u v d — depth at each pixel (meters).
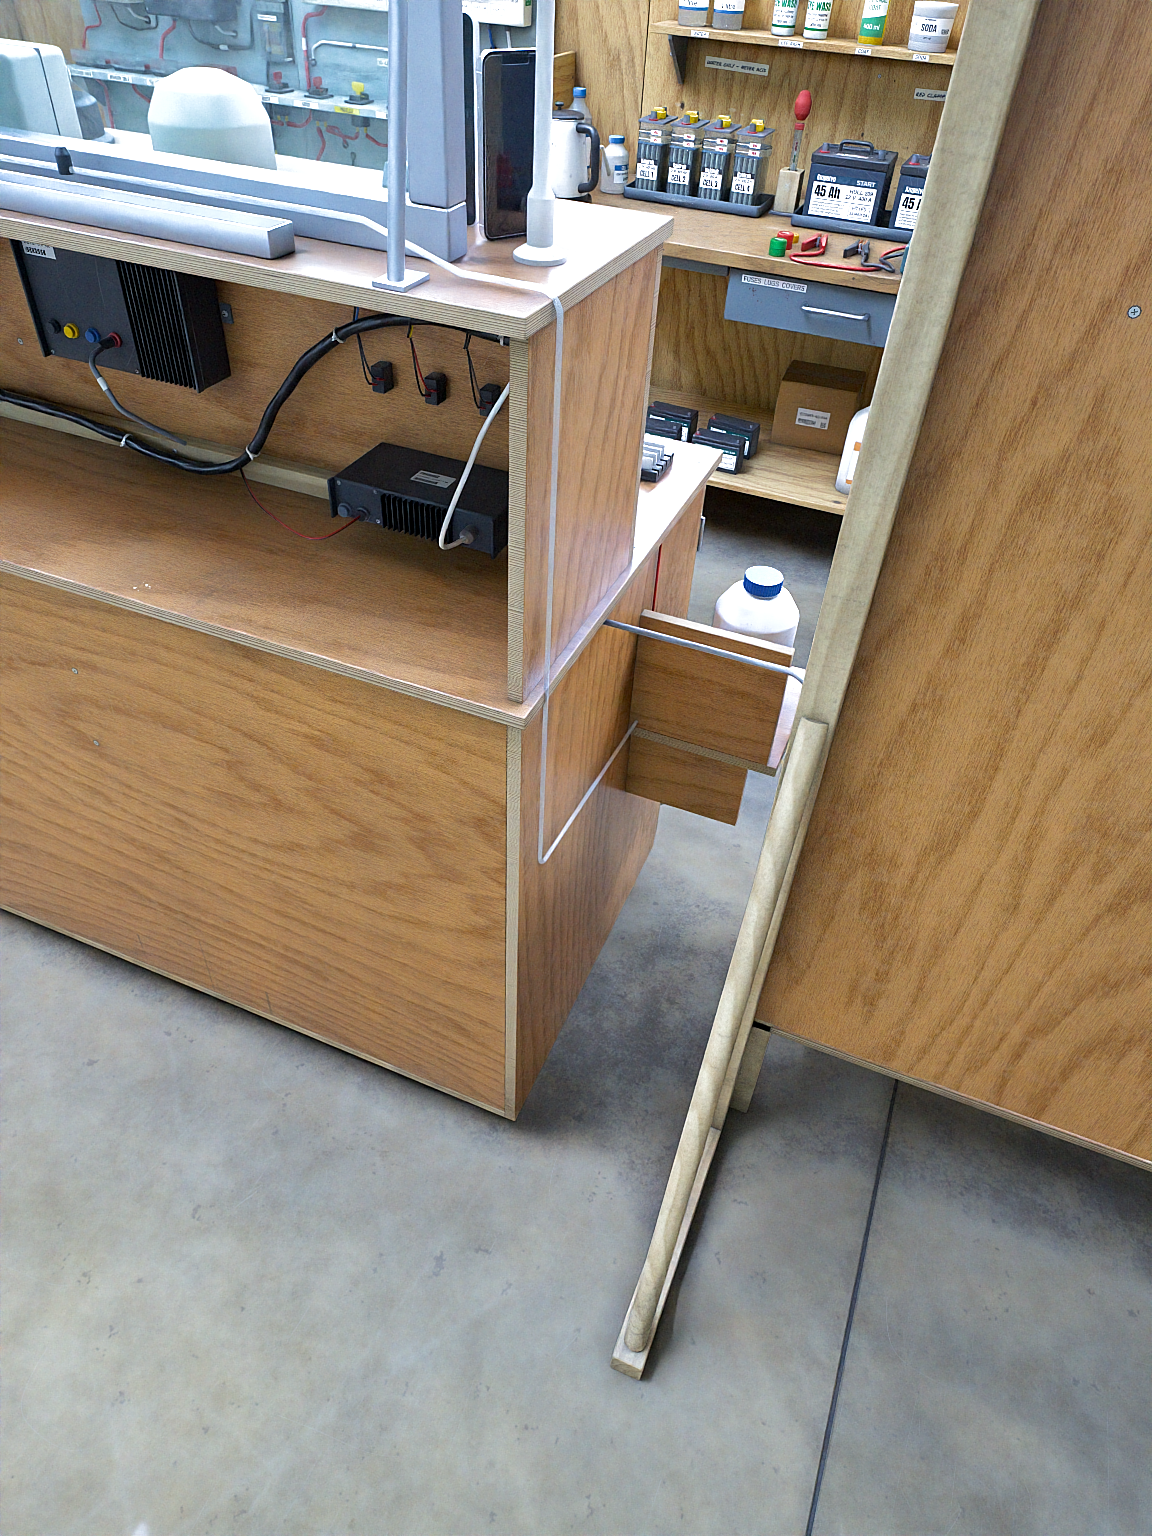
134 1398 1.371
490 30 3.008
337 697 1.173
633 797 1.762
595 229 0.995
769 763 1.508
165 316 1.252
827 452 3.203
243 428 1.401
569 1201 1.605
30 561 1.228
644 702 1.521
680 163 2.858
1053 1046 1.322
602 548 1.171
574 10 2.999
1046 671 1.014
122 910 1.711
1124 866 1.116
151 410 1.445
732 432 3.106
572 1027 1.847
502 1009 1.440
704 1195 1.623
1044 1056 1.339
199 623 1.157
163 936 1.710
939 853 1.203
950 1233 1.597
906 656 1.064
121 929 1.756
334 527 1.328
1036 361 0.852
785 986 1.454
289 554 1.271
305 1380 1.397
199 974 1.744
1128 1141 1.375
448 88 0.804
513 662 1.036
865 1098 1.769
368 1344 1.435
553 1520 1.293
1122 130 0.740
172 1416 1.357
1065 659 0.999
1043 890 1.178
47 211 0.922
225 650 1.199
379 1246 1.538
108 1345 1.417
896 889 1.263
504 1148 1.666
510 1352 1.437
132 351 1.318
